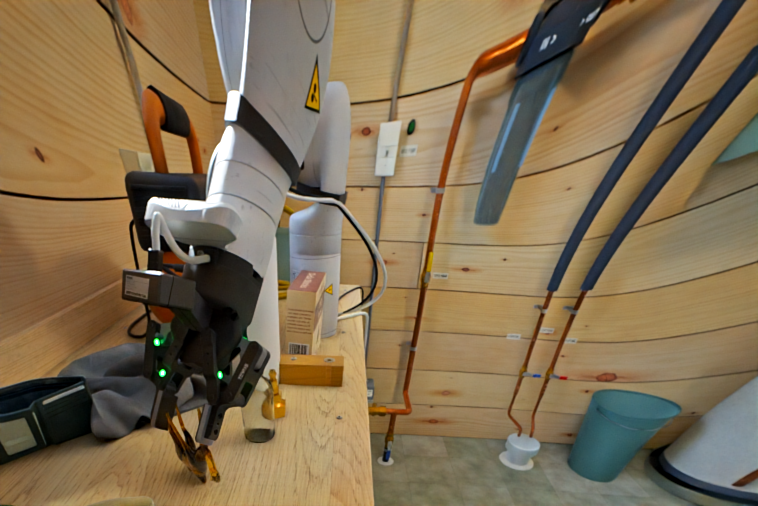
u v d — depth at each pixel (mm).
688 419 1979
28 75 684
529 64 1246
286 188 359
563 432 2084
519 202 1474
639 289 1636
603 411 1697
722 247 1586
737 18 1357
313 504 395
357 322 830
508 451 1957
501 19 1300
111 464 447
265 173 334
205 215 295
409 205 1503
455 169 1428
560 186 1453
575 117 1382
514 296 1677
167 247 611
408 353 1898
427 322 1795
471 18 1297
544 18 1299
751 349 1792
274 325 541
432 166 1426
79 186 736
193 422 518
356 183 1474
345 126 566
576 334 1750
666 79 1377
